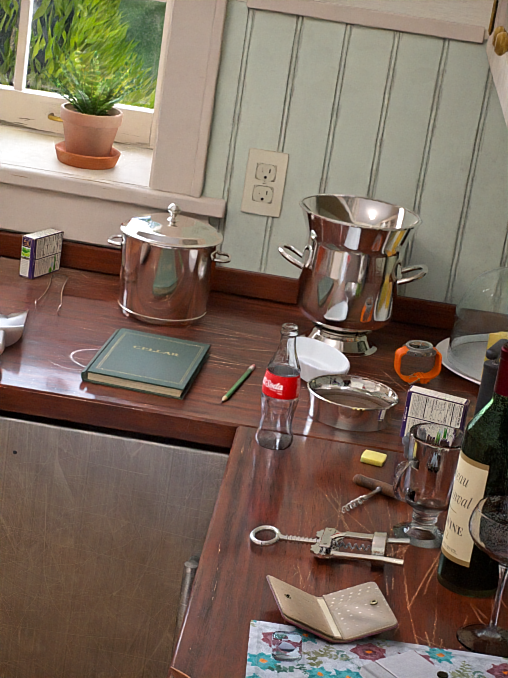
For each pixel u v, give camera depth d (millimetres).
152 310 2627
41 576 2403
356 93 2739
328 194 2684
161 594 2393
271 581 1787
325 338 2637
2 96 3092
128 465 2333
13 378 2329
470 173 2766
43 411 2307
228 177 2807
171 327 2640
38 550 2390
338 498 2095
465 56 2703
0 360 2390
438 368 2544
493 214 2782
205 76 2738
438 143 2753
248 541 1940
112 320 2631
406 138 2755
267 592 1825
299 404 2393
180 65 2736
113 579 2393
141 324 2633
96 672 2445
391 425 2366
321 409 2327
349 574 1895
